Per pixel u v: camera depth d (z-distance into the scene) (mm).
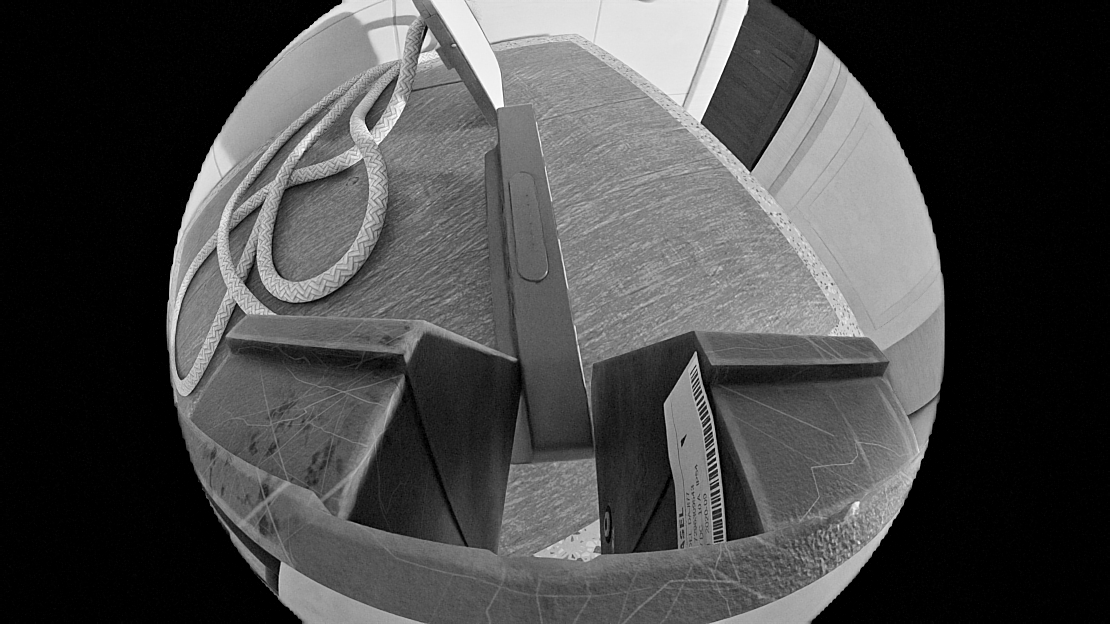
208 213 188
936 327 712
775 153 1213
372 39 225
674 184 220
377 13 193
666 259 196
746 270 200
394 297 173
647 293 186
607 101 253
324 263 177
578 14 311
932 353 771
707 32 391
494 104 202
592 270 188
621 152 227
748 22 883
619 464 61
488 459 62
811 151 1000
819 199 1090
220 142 166
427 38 264
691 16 349
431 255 184
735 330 183
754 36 929
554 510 143
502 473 80
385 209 180
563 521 141
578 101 249
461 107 236
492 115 201
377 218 175
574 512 143
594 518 143
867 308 1064
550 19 306
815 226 1179
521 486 146
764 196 230
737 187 228
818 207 1114
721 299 190
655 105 258
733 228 211
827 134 877
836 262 1141
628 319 180
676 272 193
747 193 227
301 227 186
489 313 174
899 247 779
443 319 171
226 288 164
